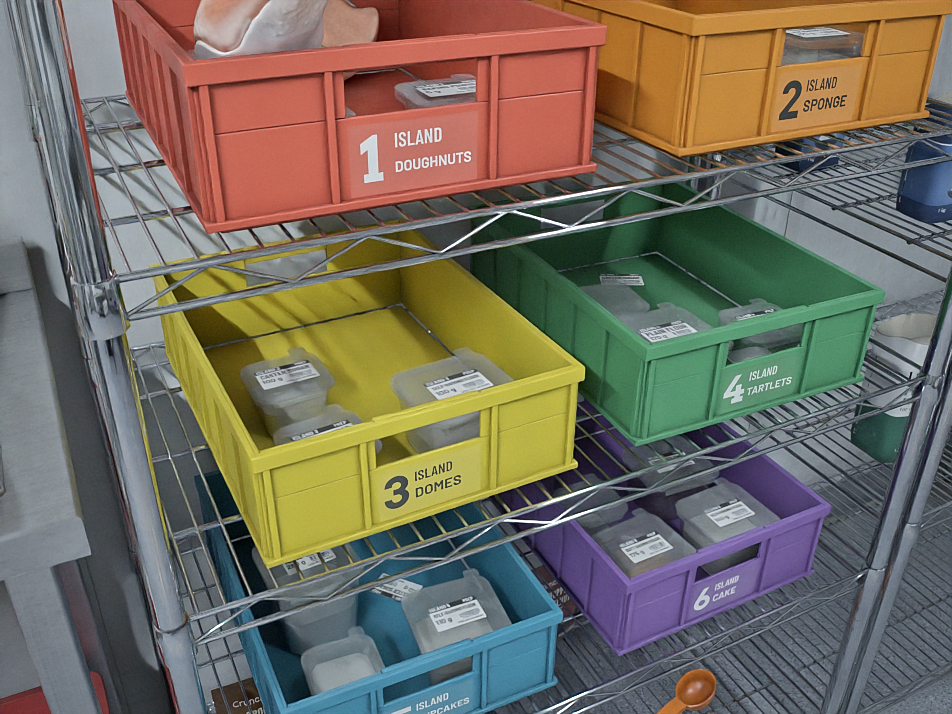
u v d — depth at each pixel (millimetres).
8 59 933
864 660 1331
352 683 900
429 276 1096
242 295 625
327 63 605
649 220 1319
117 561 1270
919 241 1124
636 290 1239
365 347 1100
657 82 786
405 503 818
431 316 1119
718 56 752
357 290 1160
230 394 1007
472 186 696
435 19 935
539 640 996
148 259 1098
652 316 1174
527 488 1213
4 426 785
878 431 1299
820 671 1692
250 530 805
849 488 2054
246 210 632
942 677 1516
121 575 1284
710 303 1208
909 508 1193
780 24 760
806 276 1079
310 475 755
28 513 686
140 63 800
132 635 1339
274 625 1115
